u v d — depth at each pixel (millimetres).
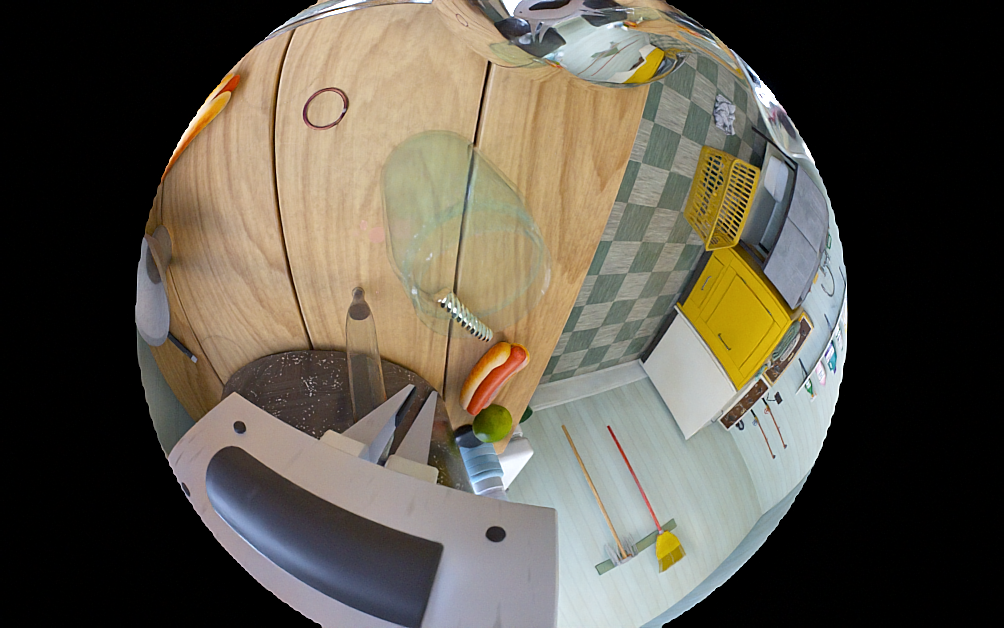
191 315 207
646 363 2645
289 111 146
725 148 1345
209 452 64
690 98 1064
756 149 1392
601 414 2358
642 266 1857
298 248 224
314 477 82
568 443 2147
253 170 163
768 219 1705
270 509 50
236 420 87
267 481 59
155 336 135
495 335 382
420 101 181
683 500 1819
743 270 1620
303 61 121
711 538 1495
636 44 74
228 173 151
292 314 264
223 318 231
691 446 2193
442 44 152
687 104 1092
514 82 188
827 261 1098
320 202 207
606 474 1989
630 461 2076
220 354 255
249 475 56
